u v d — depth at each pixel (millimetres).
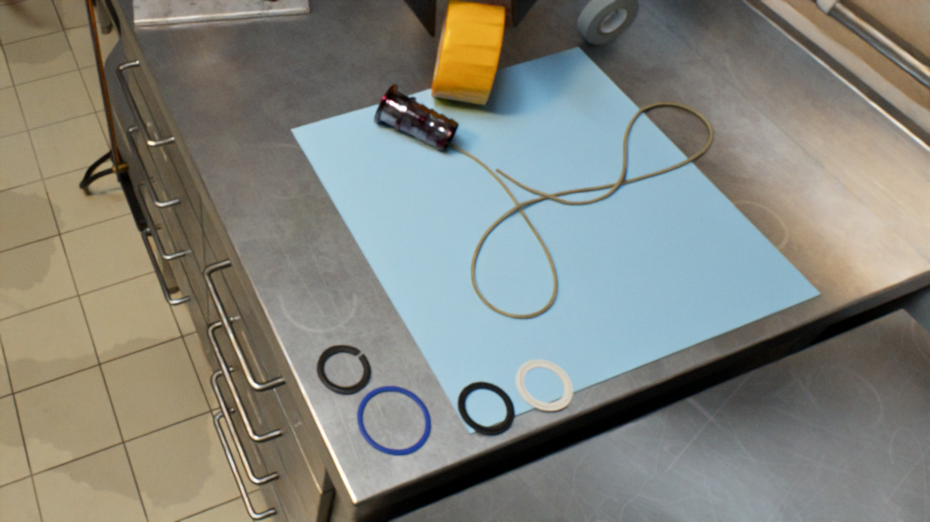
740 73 1014
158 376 1763
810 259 864
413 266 859
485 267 858
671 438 748
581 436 1093
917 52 837
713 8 1025
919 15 841
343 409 761
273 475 1088
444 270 856
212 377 1179
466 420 749
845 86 892
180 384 1751
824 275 851
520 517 704
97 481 1621
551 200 914
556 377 778
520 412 756
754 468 730
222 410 1148
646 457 737
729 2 1001
